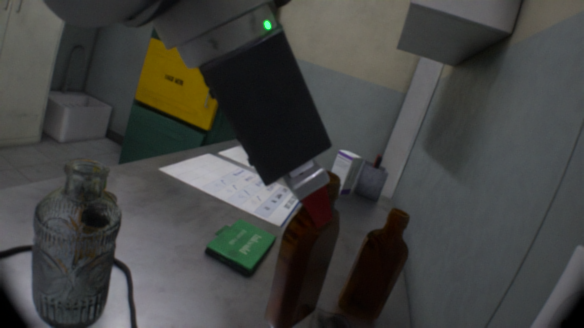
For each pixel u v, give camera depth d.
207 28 0.154
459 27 0.499
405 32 0.656
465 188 0.420
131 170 0.577
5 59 1.730
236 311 0.331
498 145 0.361
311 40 2.225
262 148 0.183
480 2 0.444
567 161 0.214
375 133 2.118
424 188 0.659
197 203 0.546
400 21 2.046
